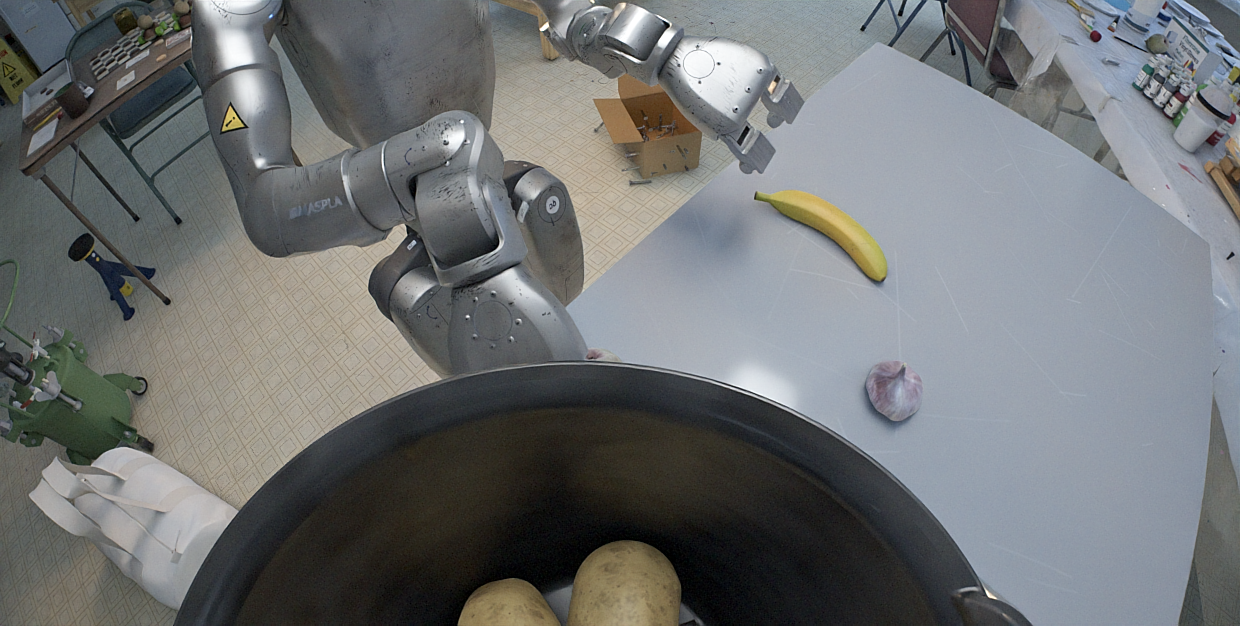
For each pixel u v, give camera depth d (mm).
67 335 983
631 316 524
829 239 582
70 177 1954
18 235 1725
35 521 1006
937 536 157
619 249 1580
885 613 178
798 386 481
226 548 152
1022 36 1290
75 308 1462
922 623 159
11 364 818
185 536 852
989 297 539
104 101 983
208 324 1427
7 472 1076
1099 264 572
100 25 1304
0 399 1223
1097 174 681
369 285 664
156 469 971
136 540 840
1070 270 564
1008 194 638
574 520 297
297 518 170
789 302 534
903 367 418
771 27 2407
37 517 1014
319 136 1945
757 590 275
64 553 972
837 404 470
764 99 443
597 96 2029
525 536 298
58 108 1011
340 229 315
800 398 474
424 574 254
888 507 166
